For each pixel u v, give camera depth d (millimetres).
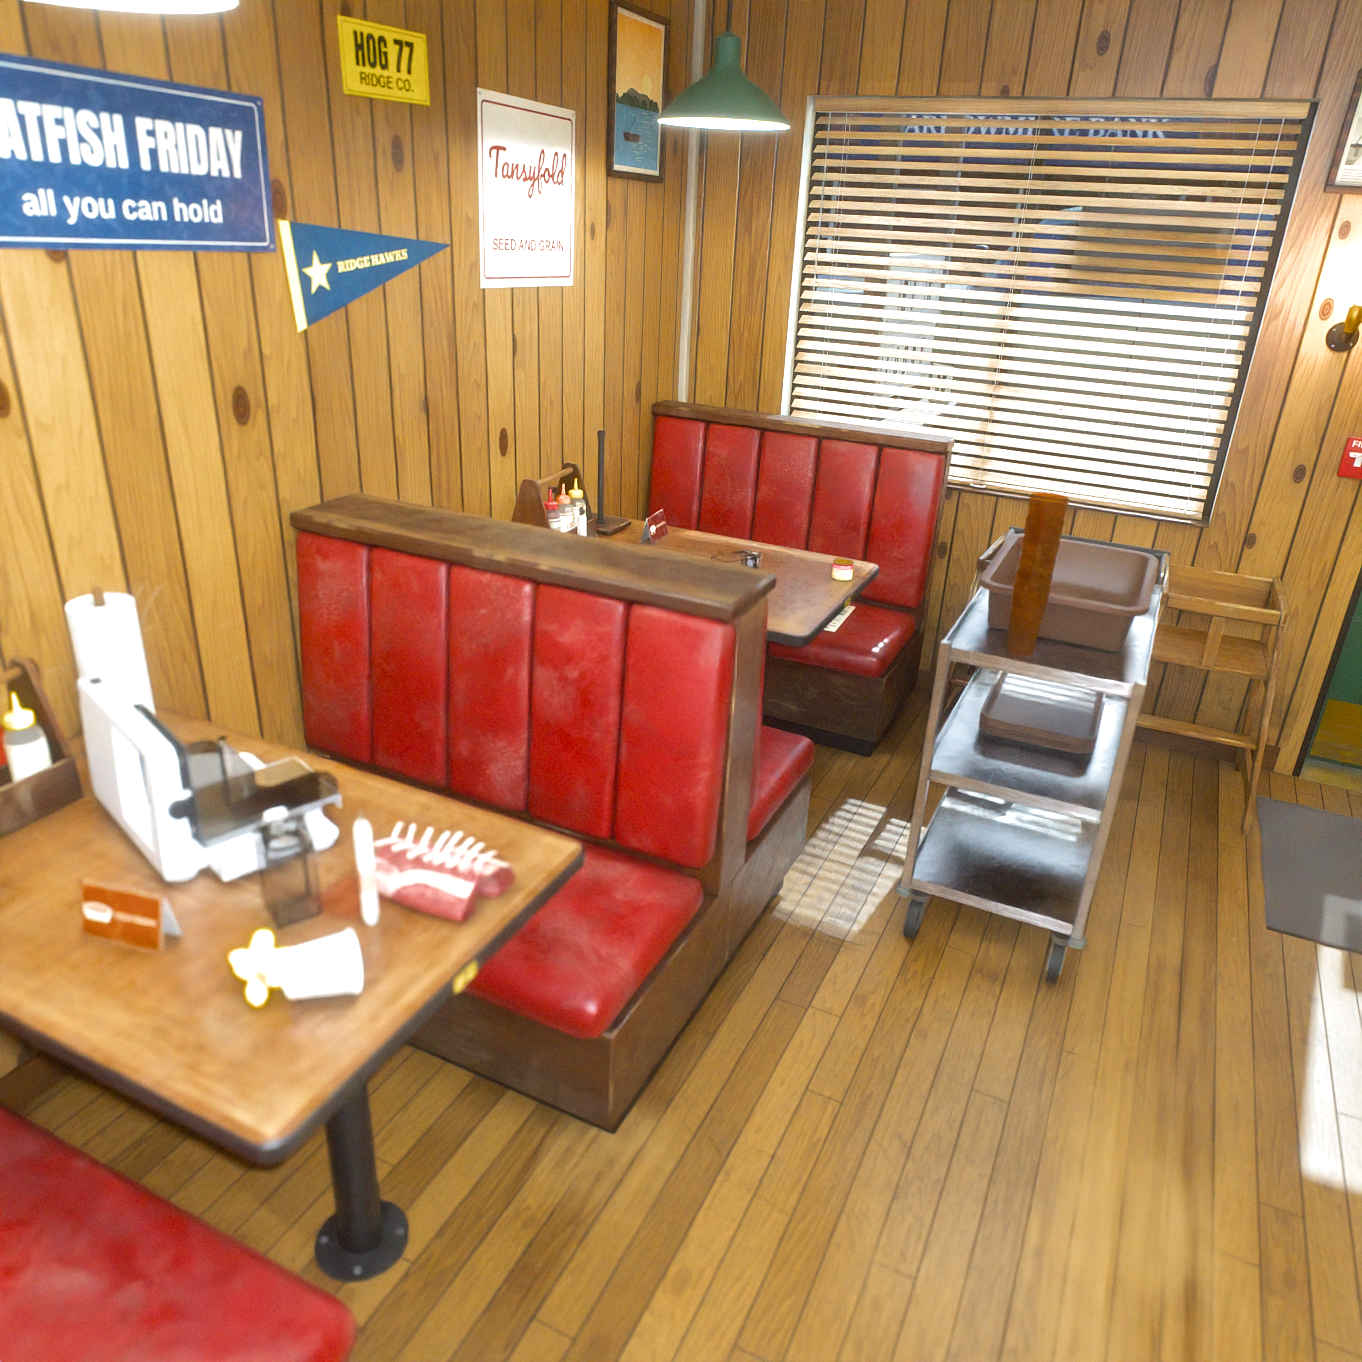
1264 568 3540
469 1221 1965
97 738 1750
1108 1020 2543
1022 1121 2245
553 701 2268
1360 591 3438
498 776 2396
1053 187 3435
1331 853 3269
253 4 2085
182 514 2200
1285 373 3312
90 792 1889
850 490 3769
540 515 3136
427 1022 2183
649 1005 2092
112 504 2047
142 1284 1356
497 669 2310
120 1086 1306
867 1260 1929
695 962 2303
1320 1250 1990
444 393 2891
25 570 1916
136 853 1725
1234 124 3188
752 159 3792
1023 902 2685
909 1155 2150
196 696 2340
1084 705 2925
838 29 3516
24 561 1911
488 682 2332
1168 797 3557
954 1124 2229
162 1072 1304
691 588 2095
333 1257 1875
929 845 2909
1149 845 3274
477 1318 1795
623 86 3348
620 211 3516
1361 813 3517
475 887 1599
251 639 2450
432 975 1489
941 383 3827
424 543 2305
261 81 2141
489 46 2745
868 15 3462
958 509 3923
